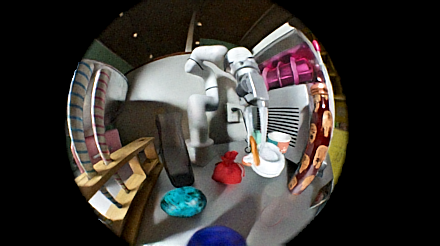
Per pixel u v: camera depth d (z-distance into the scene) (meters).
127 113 0.359
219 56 0.163
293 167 0.105
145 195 0.081
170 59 0.360
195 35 1.101
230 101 0.482
